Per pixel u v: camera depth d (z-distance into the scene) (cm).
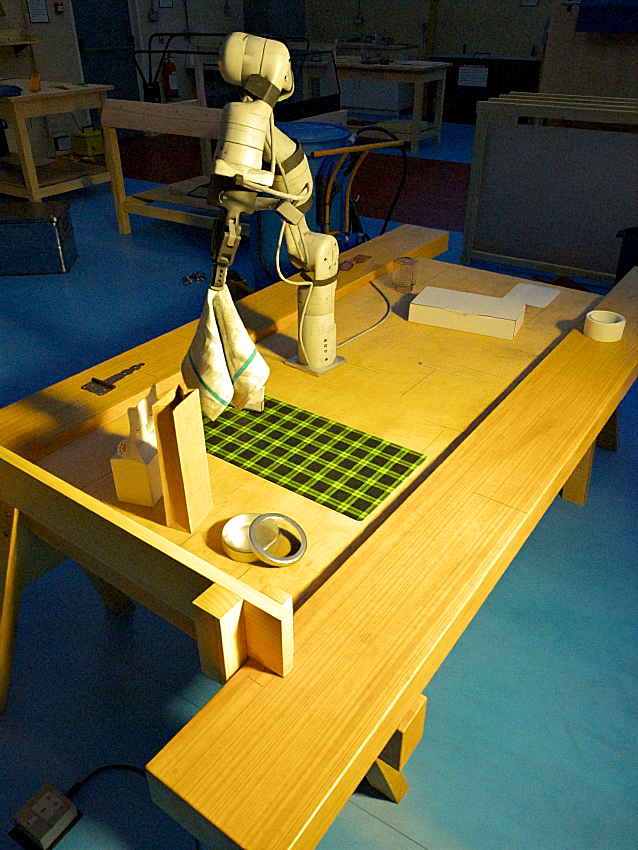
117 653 175.6
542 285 225.8
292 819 75.6
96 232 497.2
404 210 547.6
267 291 213.5
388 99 988.9
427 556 111.4
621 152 363.4
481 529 117.0
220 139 102.5
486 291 221.3
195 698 164.2
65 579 198.2
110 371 167.4
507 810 141.3
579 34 670.0
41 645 177.9
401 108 998.5
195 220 452.0
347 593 104.4
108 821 139.6
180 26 842.0
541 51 907.1
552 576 198.8
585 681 168.1
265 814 76.1
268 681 90.9
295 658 94.1
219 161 97.8
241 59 98.1
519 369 174.3
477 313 190.4
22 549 142.2
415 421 152.9
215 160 103.2
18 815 135.9
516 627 182.6
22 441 140.8
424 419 153.6
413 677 91.8
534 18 894.5
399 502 128.2
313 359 172.0
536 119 725.3
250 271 424.5
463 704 162.7
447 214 537.0
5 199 581.2
